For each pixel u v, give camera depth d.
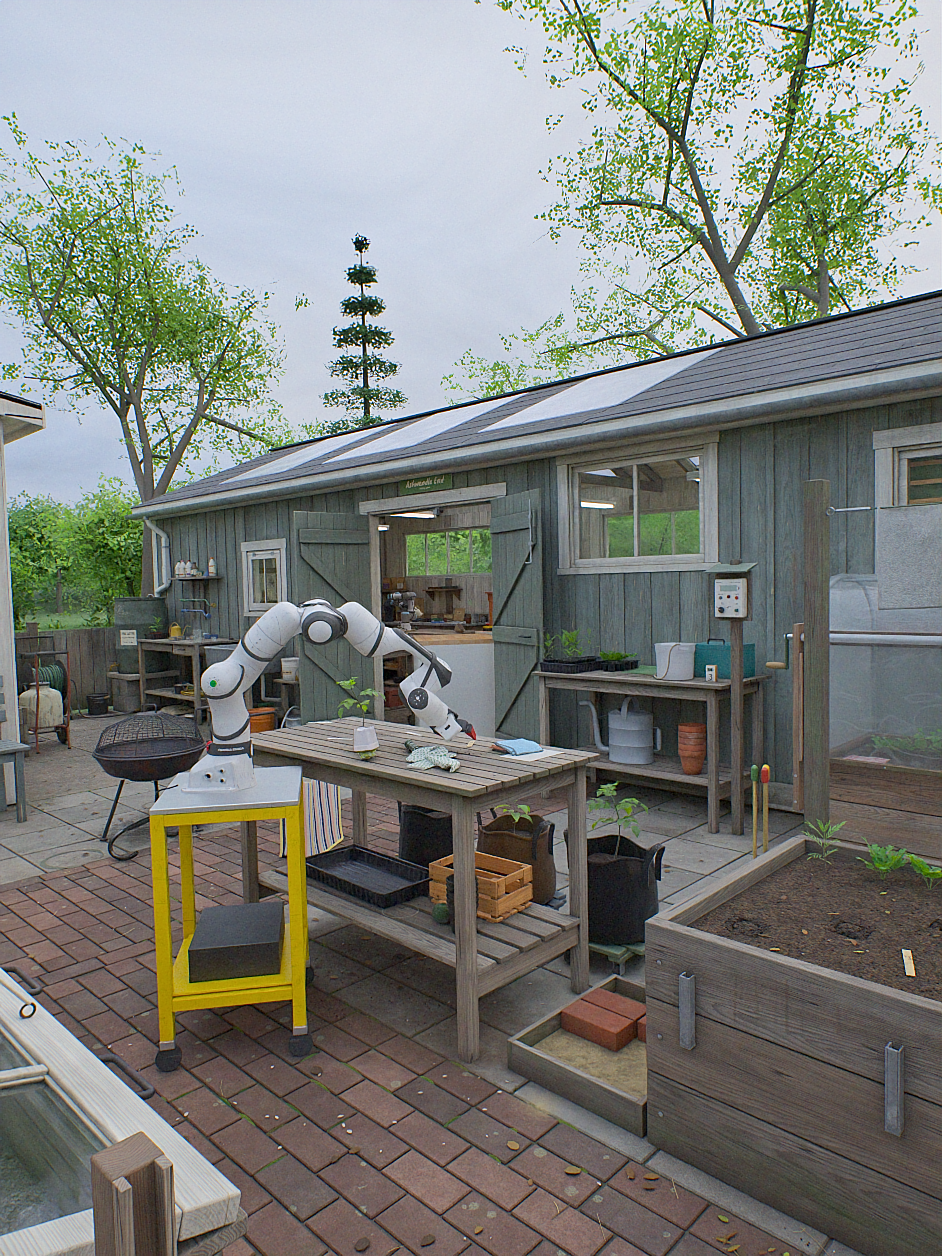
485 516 11.201
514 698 5.951
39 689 7.311
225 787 2.502
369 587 7.274
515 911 2.770
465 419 7.601
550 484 5.866
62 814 5.146
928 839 3.472
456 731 2.655
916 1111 1.579
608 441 5.287
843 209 13.460
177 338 14.865
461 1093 2.227
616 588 5.532
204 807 2.330
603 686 4.901
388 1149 2.011
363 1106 2.181
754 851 2.579
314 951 3.119
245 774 2.530
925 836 3.479
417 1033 2.527
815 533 2.573
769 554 4.782
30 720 7.225
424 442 7.033
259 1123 2.120
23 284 15.605
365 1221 1.785
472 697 6.594
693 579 5.135
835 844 2.511
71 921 3.461
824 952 1.870
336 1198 1.857
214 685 2.424
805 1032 1.720
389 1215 1.800
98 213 14.875
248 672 2.557
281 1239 1.741
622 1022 2.389
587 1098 2.137
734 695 4.372
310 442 10.879
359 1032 2.543
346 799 5.347
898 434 4.270
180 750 5.027
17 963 3.077
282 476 8.025
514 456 5.837
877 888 2.246
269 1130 2.093
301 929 2.395
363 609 2.556
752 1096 1.812
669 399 5.180
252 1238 1.745
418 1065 2.360
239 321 15.885
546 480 5.879
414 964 2.988
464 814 2.322
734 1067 1.838
